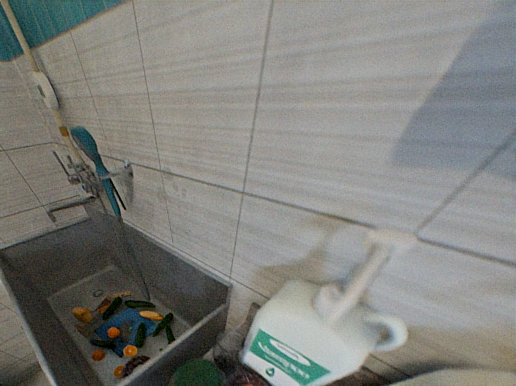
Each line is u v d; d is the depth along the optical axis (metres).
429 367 0.288
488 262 0.189
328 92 0.196
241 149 0.289
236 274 0.478
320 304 0.227
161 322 0.937
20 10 0.450
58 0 0.359
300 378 0.316
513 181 0.155
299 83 0.206
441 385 0.214
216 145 0.313
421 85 0.158
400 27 0.150
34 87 0.630
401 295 0.258
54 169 0.864
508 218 0.167
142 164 0.477
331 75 0.188
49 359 0.516
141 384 0.499
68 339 0.877
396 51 0.157
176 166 0.402
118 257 1.151
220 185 0.354
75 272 1.174
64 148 0.760
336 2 0.163
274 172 0.276
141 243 0.741
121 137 0.471
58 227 0.972
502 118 0.144
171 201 0.485
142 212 0.627
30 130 0.751
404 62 0.157
